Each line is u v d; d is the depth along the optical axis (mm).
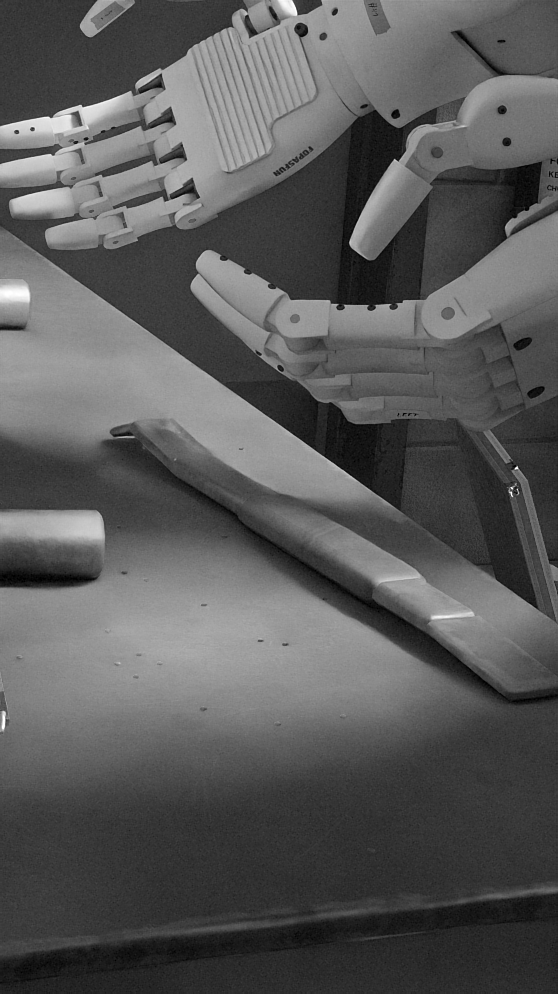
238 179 1148
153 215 1165
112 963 704
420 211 3662
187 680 901
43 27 3524
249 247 3748
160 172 1171
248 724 865
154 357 1369
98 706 870
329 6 1110
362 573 991
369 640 956
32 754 826
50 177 1179
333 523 1047
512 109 689
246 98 1147
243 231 3736
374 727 870
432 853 773
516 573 3321
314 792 812
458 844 781
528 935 802
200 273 731
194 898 731
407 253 3675
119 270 3679
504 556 3400
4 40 3508
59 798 794
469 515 3860
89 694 881
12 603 966
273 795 808
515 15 1084
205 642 940
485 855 775
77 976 742
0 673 875
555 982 812
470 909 747
